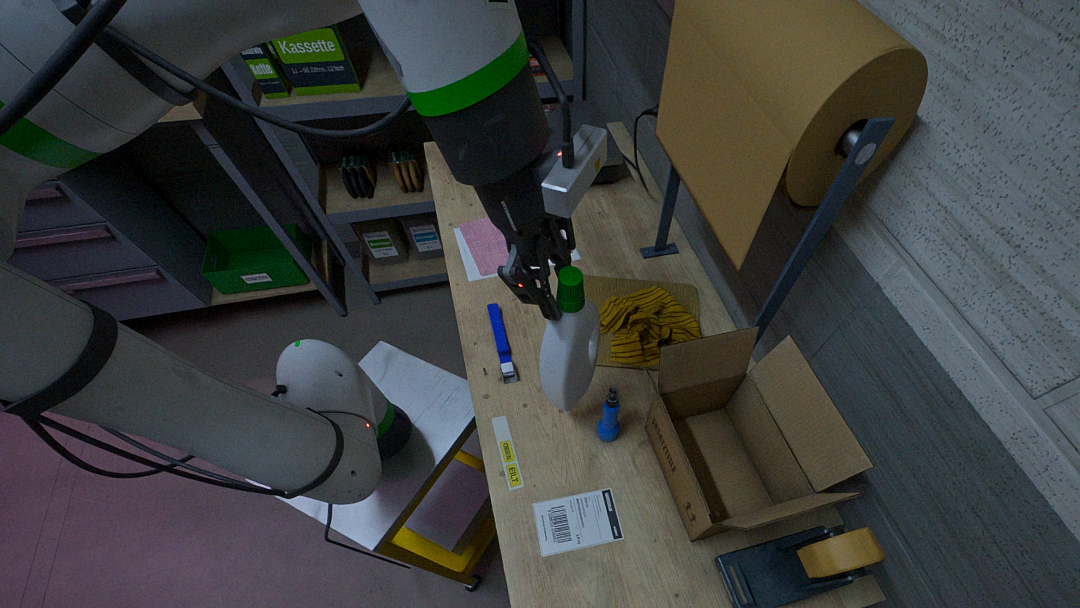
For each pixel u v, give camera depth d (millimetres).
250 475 477
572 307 472
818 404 583
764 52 442
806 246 526
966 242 432
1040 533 431
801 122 412
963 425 481
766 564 651
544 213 373
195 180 1692
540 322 880
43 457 1637
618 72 1179
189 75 290
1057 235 362
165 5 276
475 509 1294
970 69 393
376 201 1660
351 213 1636
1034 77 352
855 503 682
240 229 1830
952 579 543
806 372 595
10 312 274
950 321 468
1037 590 447
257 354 1893
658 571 666
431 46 252
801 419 609
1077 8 319
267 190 1792
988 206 405
